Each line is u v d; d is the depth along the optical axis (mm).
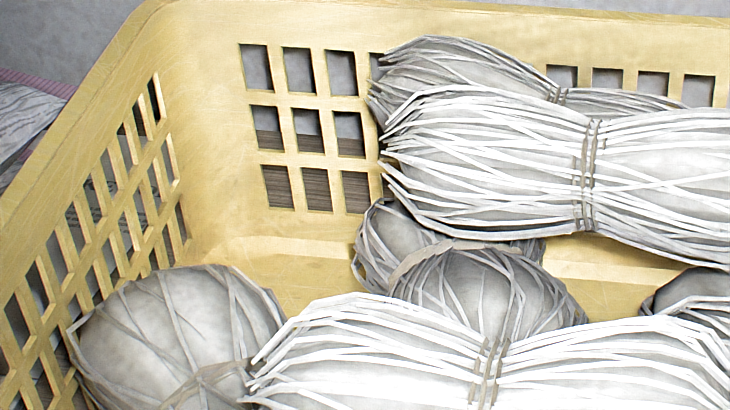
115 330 479
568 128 474
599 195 470
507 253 510
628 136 465
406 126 479
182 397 456
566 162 467
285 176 674
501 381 391
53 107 596
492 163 465
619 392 379
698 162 454
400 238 529
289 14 595
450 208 480
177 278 491
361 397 390
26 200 483
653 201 461
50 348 491
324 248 623
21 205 480
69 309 597
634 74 583
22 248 479
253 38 600
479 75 541
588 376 382
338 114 710
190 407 451
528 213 473
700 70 579
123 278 547
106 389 475
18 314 594
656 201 460
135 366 469
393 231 533
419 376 394
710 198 451
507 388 391
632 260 608
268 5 595
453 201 474
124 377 469
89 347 481
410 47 569
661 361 385
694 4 654
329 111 606
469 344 404
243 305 485
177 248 592
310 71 702
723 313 453
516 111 466
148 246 567
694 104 676
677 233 469
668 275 606
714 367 382
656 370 383
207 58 603
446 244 515
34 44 721
